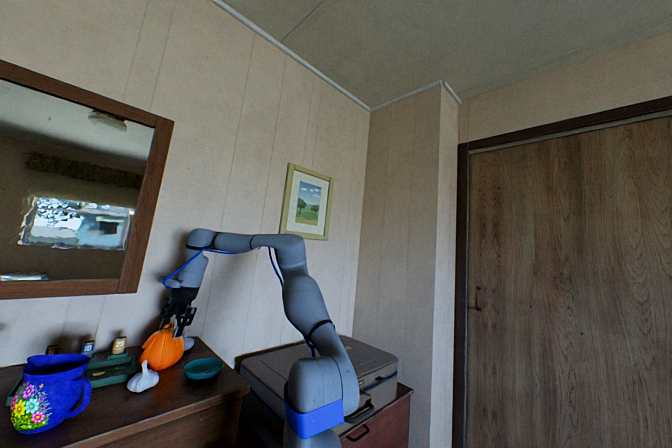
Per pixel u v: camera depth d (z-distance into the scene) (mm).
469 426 1384
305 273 685
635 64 1185
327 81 1617
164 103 992
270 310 1270
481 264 1490
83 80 834
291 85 1431
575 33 1181
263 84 1305
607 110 1214
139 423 528
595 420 1078
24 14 752
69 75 812
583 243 1204
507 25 1168
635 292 1067
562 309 1213
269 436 846
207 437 627
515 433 1248
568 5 1057
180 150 1024
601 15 1088
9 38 730
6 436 466
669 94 1095
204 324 1054
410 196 1564
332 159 1632
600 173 1208
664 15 1067
